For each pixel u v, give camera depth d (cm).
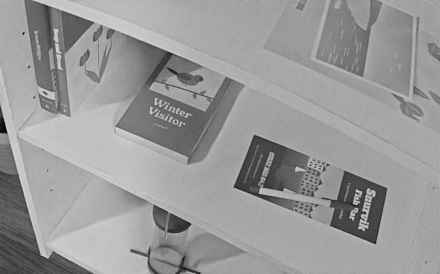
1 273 117.9
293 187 78.2
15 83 73.6
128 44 88.7
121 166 78.7
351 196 78.0
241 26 51.9
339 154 81.1
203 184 77.9
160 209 93.3
